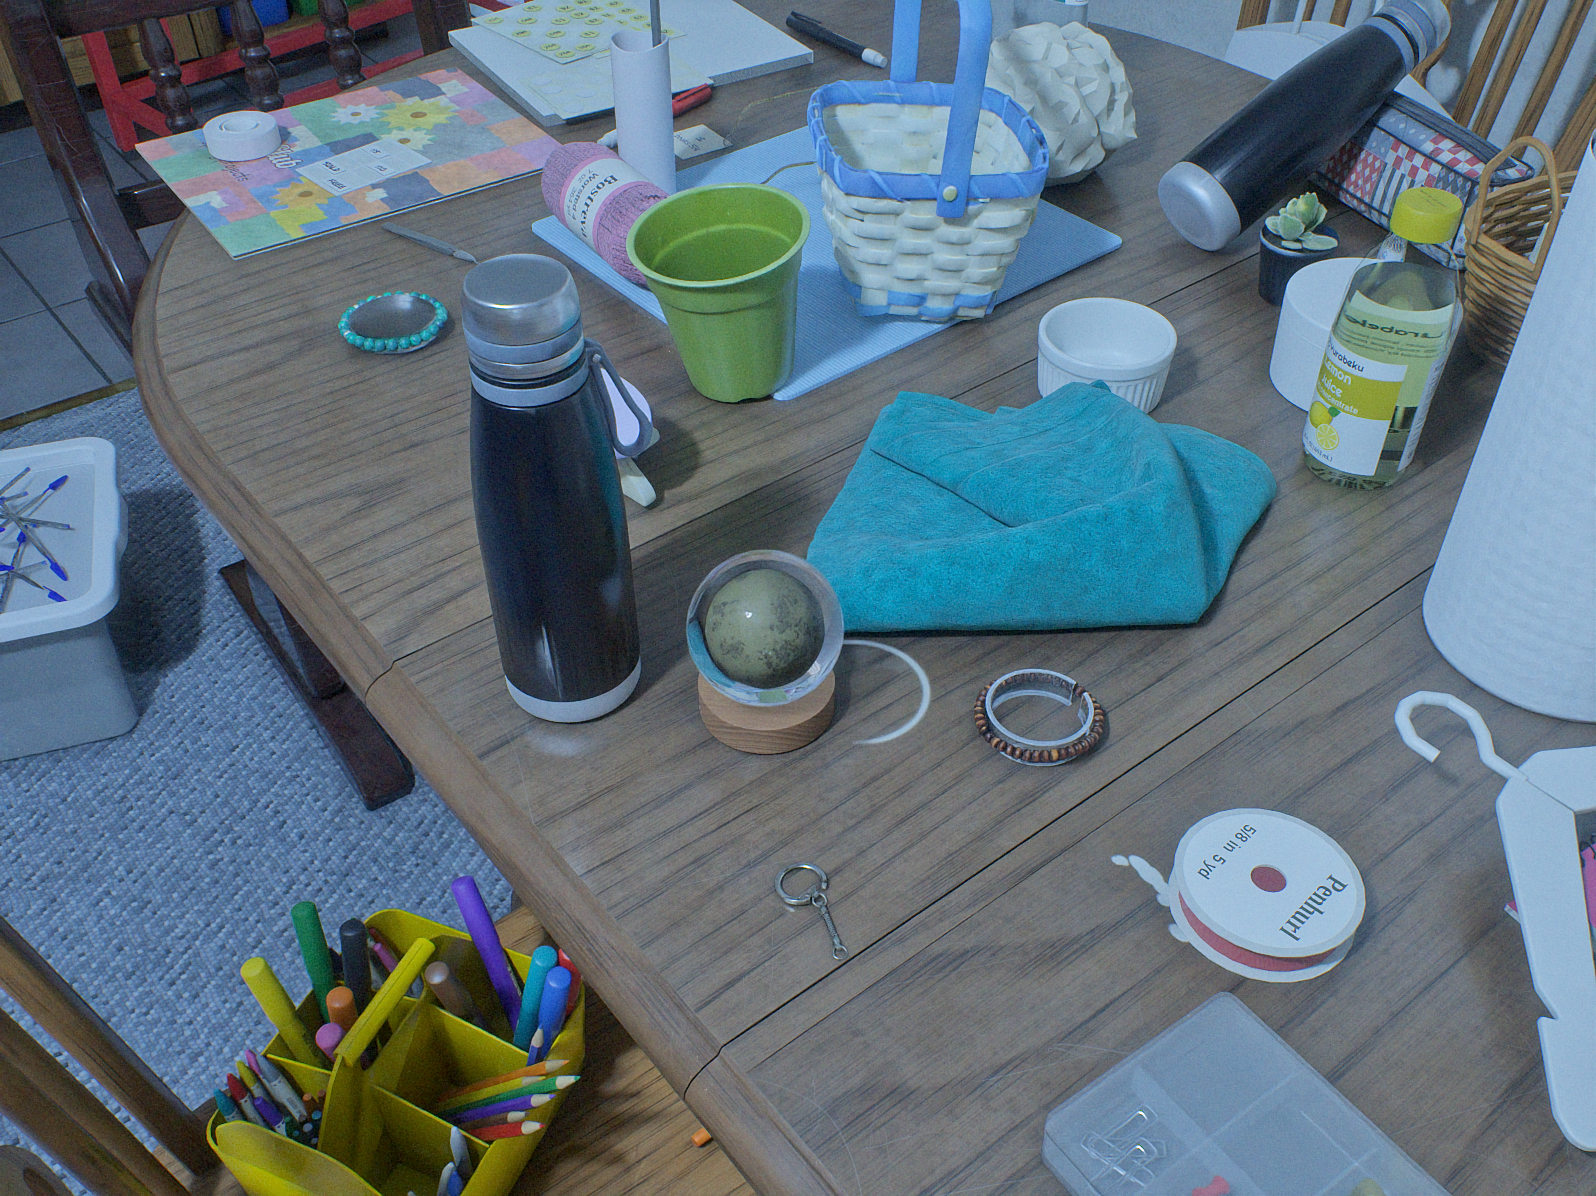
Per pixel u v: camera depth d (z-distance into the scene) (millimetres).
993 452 896
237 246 1166
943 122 1134
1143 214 1210
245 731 1825
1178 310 1098
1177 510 804
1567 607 744
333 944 1590
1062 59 1181
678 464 957
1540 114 1528
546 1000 874
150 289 1135
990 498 873
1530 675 777
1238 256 1157
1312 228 1078
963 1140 609
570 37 1461
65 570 1735
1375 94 1129
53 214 2834
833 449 969
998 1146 607
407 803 1737
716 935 684
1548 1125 614
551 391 660
